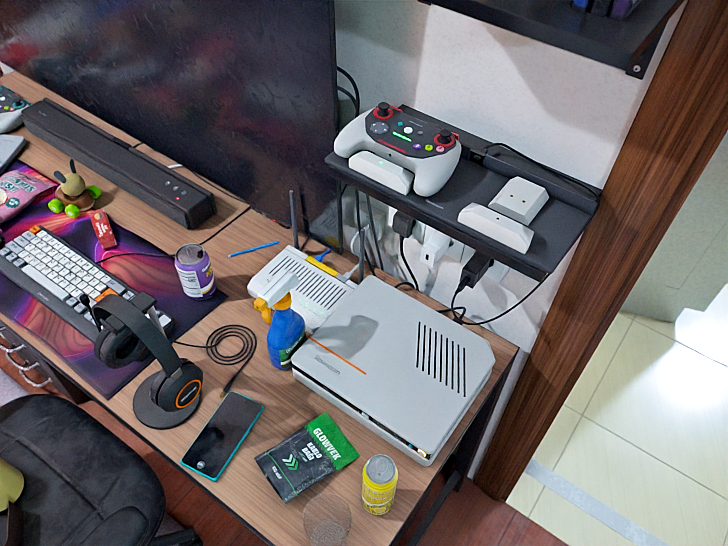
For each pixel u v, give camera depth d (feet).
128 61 4.081
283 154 3.686
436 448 3.171
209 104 3.822
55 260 4.124
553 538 5.334
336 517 3.139
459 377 3.434
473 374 3.450
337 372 3.438
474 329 3.922
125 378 3.624
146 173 4.508
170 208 4.346
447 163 2.674
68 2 4.050
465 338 3.607
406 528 5.189
